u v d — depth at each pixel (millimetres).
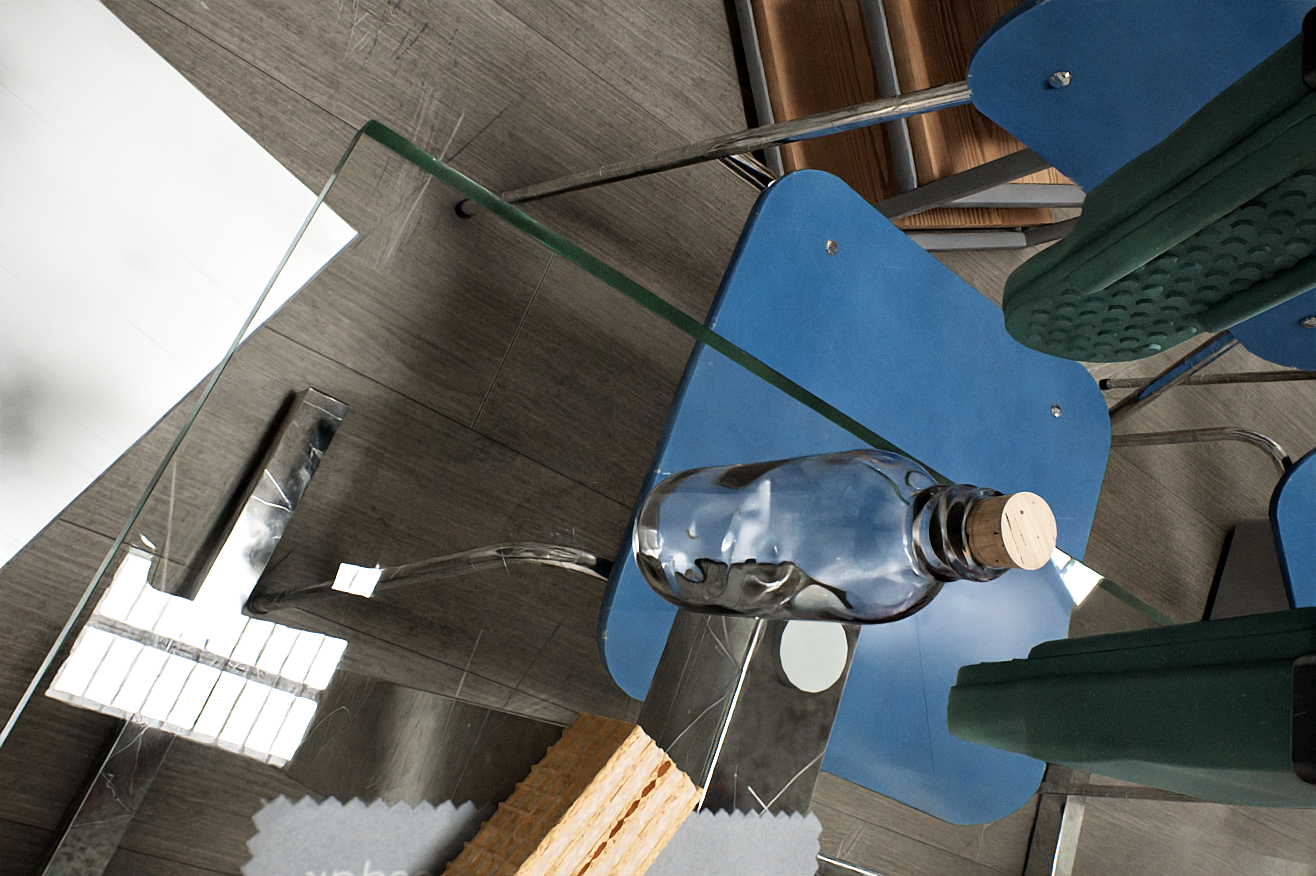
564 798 221
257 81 981
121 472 876
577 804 217
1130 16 554
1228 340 789
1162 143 150
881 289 758
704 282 1248
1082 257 162
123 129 396
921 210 1134
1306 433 2030
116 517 869
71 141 386
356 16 1044
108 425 381
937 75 1132
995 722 146
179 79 410
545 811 223
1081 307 174
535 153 1140
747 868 270
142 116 400
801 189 714
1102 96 609
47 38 385
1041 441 835
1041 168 1015
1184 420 1794
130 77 400
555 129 1158
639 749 227
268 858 207
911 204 1130
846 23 1348
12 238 371
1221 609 1727
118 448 381
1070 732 128
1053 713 132
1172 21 554
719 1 1318
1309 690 95
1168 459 1752
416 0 1083
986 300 822
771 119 1282
